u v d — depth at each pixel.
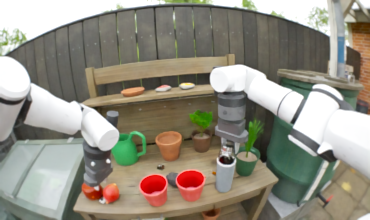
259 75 0.344
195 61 0.813
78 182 0.550
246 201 1.067
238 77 0.368
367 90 1.249
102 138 0.294
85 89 0.840
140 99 0.659
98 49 0.782
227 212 0.896
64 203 0.394
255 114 1.114
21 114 0.135
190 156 0.770
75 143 0.744
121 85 0.879
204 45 0.887
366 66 1.185
